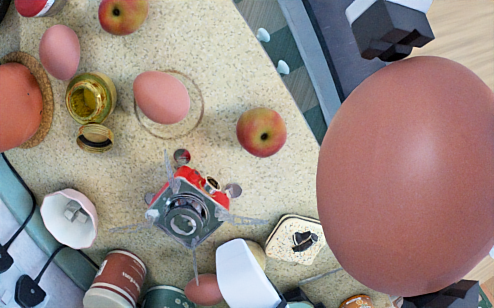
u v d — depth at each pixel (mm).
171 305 486
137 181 441
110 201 457
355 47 956
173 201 392
